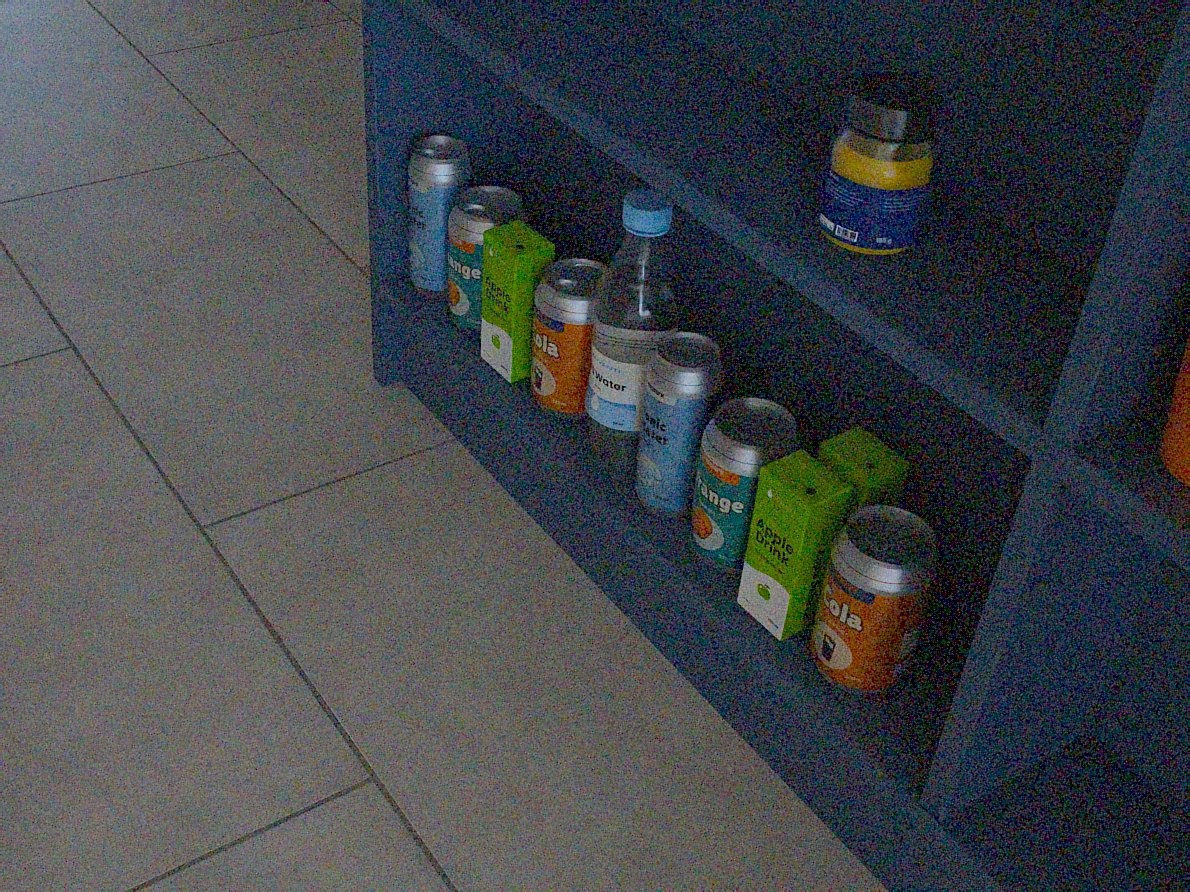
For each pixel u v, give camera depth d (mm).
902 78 776
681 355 977
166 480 1218
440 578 1150
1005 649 761
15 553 1136
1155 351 669
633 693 1069
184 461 1240
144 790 968
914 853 910
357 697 1046
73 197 1577
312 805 968
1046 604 759
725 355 1113
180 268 1480
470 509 1218
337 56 1919
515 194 1174
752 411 967
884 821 927
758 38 967
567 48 996
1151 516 644
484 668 1077
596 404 1056
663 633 1089
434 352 1272
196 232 1539
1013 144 817
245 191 1616
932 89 766
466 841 955
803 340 1028
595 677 1078
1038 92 792
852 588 868
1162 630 839
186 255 1501
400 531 1190
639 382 1032
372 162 1206
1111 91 753
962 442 927
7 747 987
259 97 1805
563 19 1036
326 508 1206
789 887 945
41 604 1095
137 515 1181
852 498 926
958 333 745
